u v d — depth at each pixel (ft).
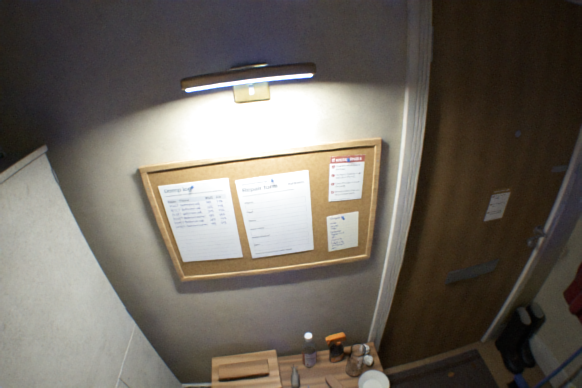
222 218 2.831
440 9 2.007
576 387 3.272
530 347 4.596
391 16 2.037
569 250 3.817
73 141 2.307
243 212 2.817
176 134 2.401
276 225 2.931
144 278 3.224
